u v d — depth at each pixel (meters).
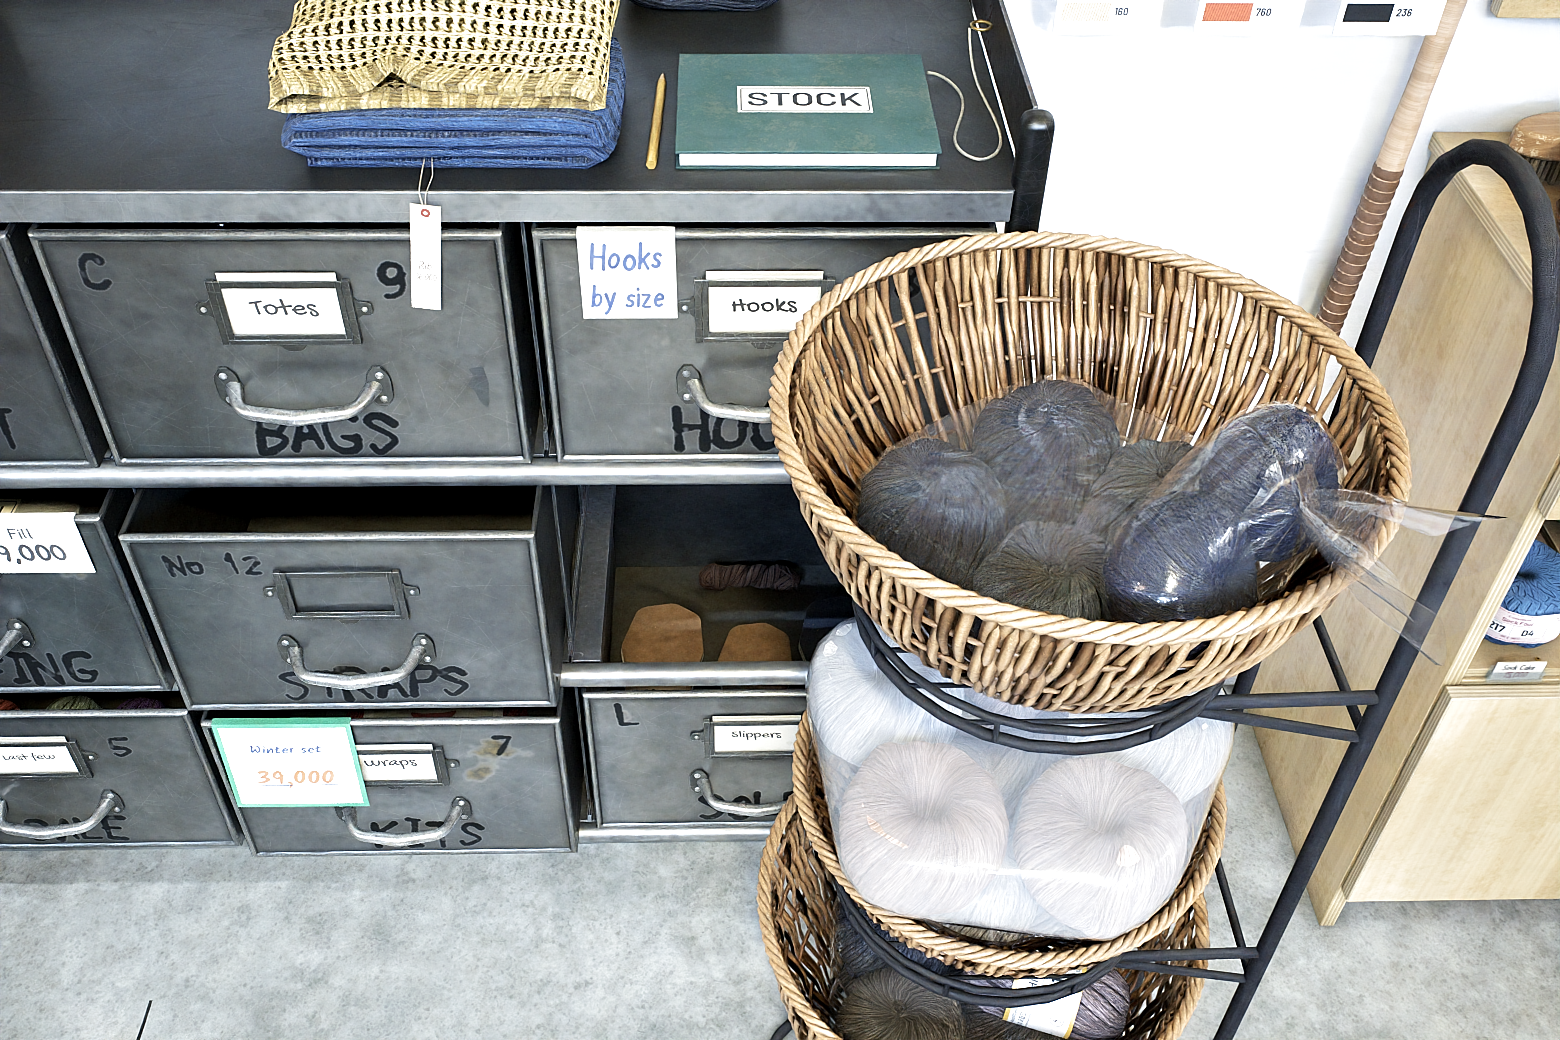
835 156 1.051
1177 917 1.028
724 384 1.148
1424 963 1.733
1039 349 1.035
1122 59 1.399
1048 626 0.740
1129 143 1.461
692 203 1.034
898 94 1.106
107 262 1.056
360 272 1.067
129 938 1.730
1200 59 1.401
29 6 1.227
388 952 1.722
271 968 1.705
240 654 1.281
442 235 1.046
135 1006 1.668
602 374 1.138
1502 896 1.695
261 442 1.175
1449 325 1.440
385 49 1.058
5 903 1.761
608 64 1.069
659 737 1.451
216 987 1.686
